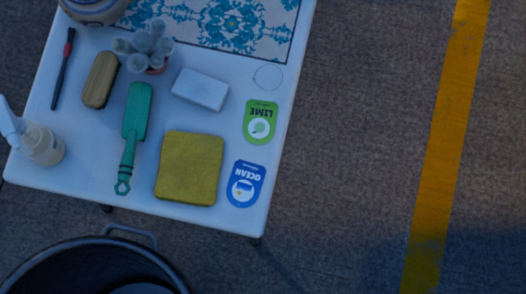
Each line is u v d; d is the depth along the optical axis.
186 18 1.482
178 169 1.383
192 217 1.377
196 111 1.431
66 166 1.402
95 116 1.428
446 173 2.132
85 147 1.412
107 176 1.397
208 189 1.373
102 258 1.655
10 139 1.161
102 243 1.502
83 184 1.393
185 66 1.456
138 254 1.513
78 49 1.465
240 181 1.392
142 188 1.391
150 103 1.408
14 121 1.182
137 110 1.397
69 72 1.452
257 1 1.492
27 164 1.403
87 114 1.429
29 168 1.401
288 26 1.478
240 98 1.438
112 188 1.391
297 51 1.464
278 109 1.432
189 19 1.482
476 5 2.271
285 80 1.448
